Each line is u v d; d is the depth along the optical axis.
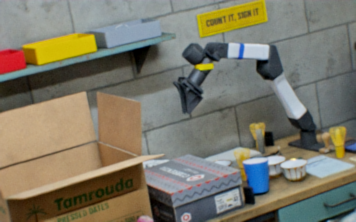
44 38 3.182
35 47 3.153
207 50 3.265
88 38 3.088
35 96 3.192
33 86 3.184
